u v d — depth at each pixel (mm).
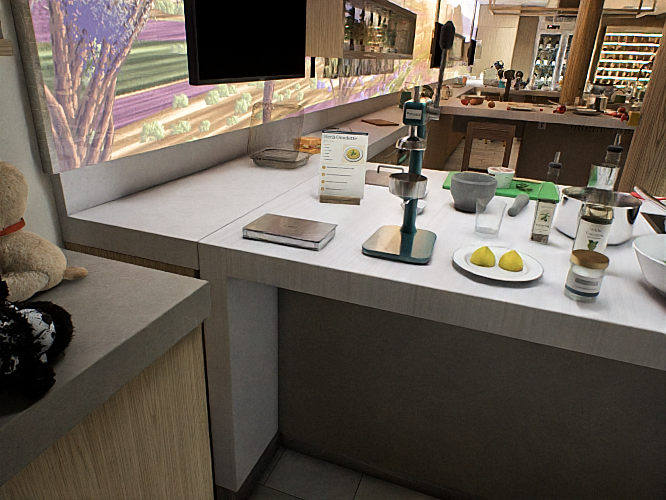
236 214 1360
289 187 1654
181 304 887
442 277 1030
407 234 1218
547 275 1064
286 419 1659
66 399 665
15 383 612
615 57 10903
